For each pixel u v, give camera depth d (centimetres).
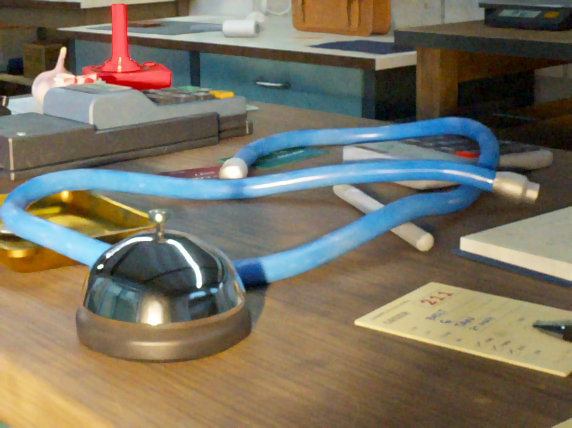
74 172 73.5
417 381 44.4
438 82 238.0
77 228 71.2
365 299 55.0
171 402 44.1
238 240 67.0
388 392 43.6
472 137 82.9
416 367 45.9
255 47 292.2
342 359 47.4
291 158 89.3
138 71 125.0
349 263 61.1
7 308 56.7
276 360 47.8
